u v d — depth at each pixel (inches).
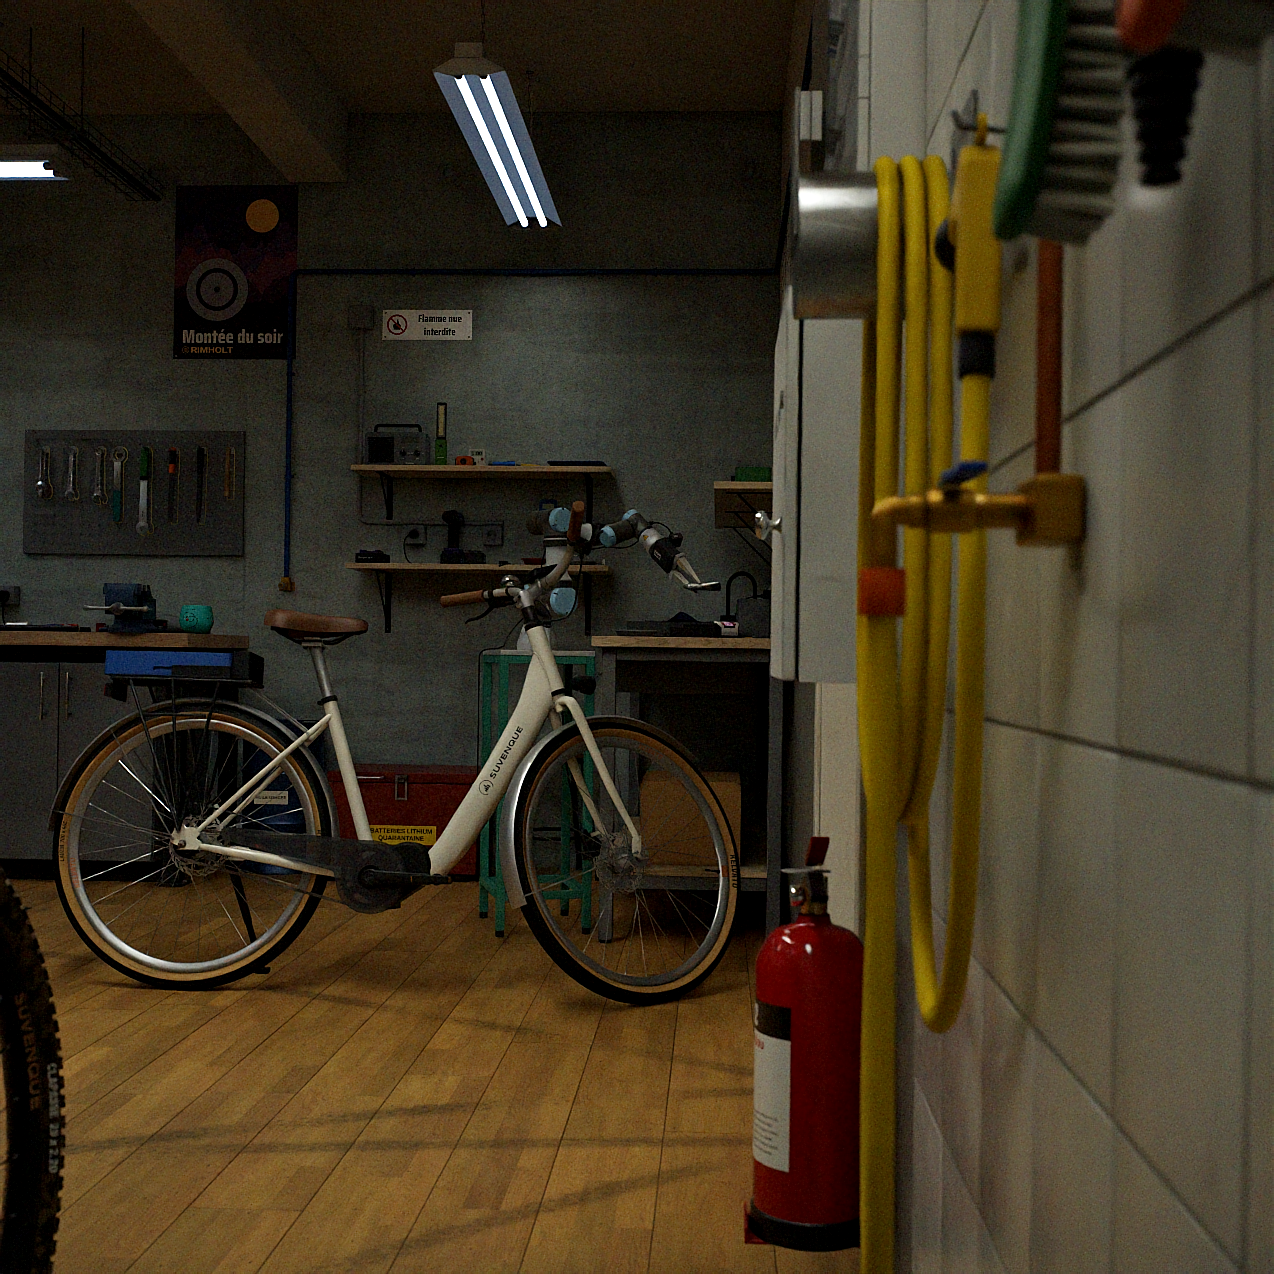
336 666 233.68
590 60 212.18
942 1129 54.81
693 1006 141.28
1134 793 30.28
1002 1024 43.79
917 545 47.99
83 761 150.17
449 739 232.60
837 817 124.92
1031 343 40.97
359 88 224.00
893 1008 35.71
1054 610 37.74
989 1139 45.55
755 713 230.03
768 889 170.32
